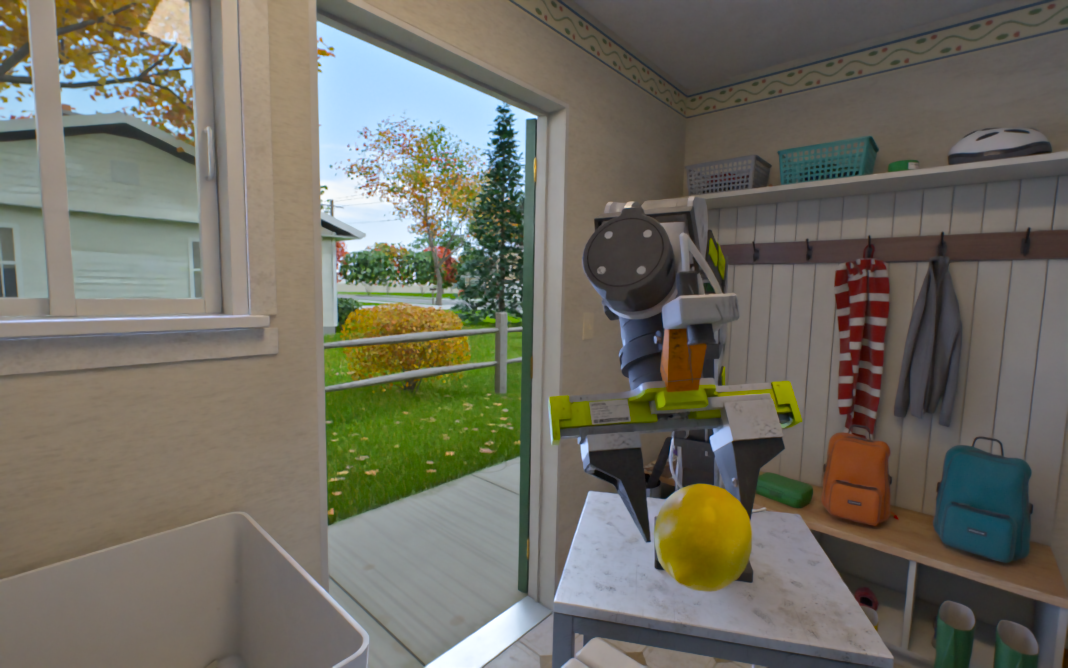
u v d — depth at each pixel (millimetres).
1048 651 1504
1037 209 1677
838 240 2068
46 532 823
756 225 2308
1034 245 1674
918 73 1883
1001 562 1591
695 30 1946
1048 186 1657
